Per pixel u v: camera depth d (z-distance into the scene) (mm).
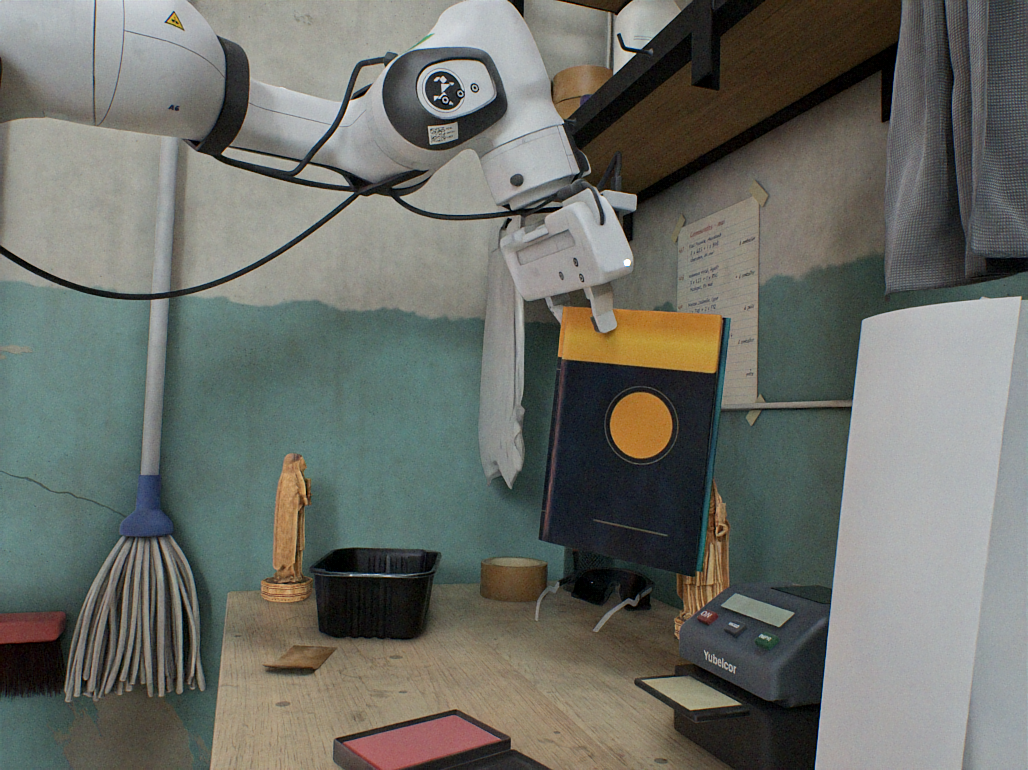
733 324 1007
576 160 731
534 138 704
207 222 1203
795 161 910
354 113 736
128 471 1151
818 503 846
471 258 1335
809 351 871
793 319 899
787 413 901
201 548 1178
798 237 898
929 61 422
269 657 804
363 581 879
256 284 1221
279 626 927
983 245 365
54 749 1104
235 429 1201
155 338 1124
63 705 1111
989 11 384
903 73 462
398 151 685
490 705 684
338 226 1266
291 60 1255
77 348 1138
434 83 653
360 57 1291
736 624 595
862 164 808
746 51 761
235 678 735
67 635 1116
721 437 1024
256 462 1209
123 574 1082
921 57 447
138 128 603
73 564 1123
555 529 769
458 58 660
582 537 753
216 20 1221
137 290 1167
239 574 1193
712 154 1033
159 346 1126
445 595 1127
